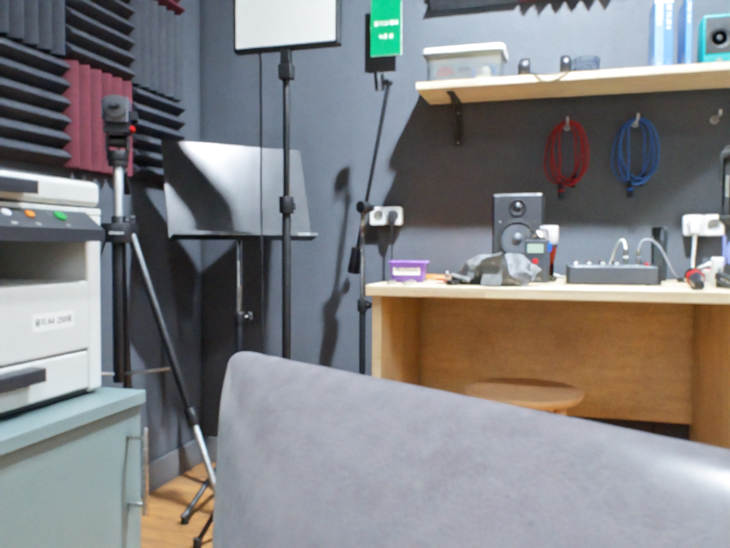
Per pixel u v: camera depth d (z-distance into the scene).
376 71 2.437
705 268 2.156
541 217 2.012
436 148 2.385
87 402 1.223
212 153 2.242
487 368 2.265
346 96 2.472
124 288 1.801
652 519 0.355
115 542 1.265
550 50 2.267
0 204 1.073
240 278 2.251
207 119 2.633
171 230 2.103
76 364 1.243
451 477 0.440
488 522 0.398
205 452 1.745
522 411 0.481
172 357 1.758
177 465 2.491
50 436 1.084
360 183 2.467
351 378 0.605
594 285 1.812
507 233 2.039
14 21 1.704
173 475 2.466
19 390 1.112
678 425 2.193
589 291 1.644
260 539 0.541
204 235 2.105
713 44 1.986
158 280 2.380
